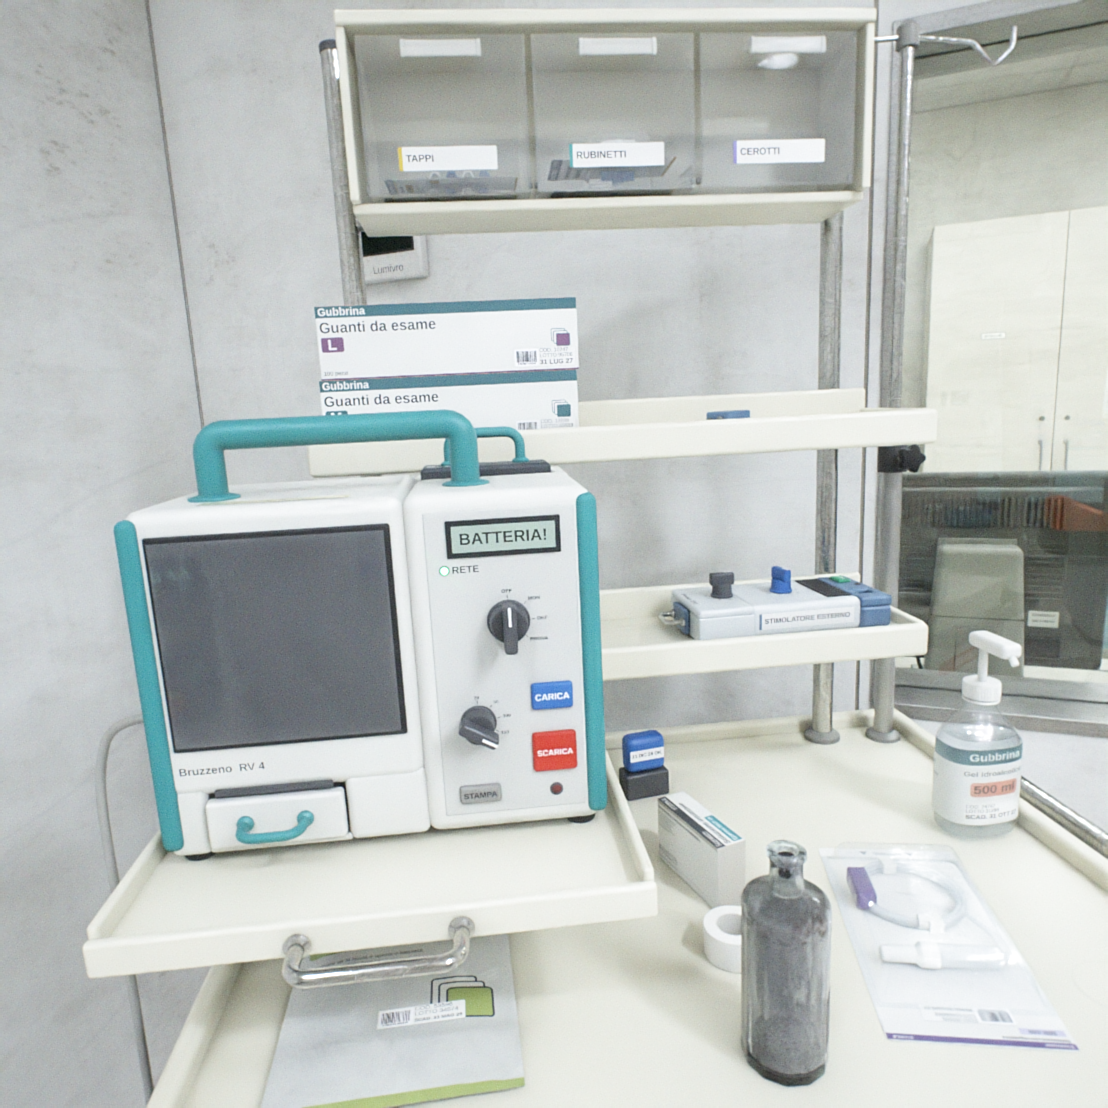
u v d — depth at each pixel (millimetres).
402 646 542
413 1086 512
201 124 1430
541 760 562
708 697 1276
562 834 576
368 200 799
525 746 563
